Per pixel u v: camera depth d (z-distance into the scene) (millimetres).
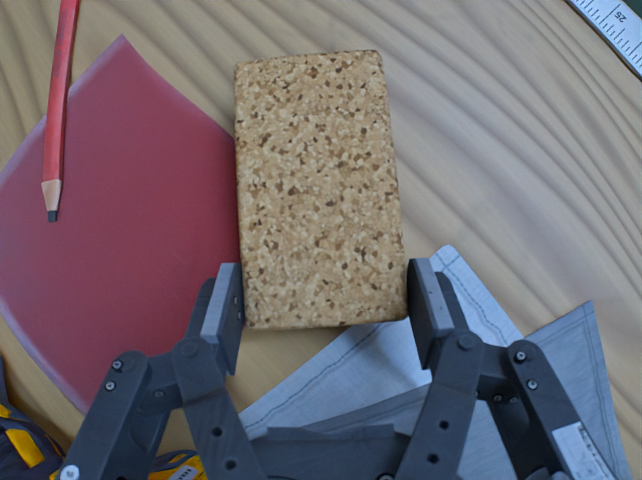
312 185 137
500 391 99
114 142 172
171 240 168
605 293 158
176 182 169
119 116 173
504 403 101
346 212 136
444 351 98
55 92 168
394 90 168
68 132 174
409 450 71
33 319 171
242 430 76
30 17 182
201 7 175
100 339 168
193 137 170
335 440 80
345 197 136
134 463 83
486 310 160
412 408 159
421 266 130
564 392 83
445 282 129
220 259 167
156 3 177
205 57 173
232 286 124
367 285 134
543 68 165
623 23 160
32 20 181
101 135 173
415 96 167
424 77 168
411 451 71
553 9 166
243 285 137
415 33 169
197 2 175
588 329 156
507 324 159
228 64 172
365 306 133
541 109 164
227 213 167
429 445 72
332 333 164
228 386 165
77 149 173
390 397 161
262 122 139
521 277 161
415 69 168
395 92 168
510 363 94
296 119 139
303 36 171
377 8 170
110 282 169
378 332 162
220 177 168
